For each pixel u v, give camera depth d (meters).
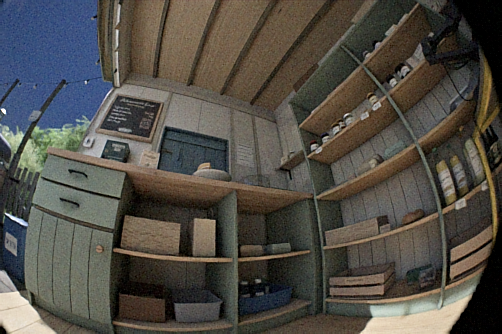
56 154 0.591
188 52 1.615
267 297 0.792
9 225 0.378
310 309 0.761
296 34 1.355
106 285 0.471
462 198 0.182
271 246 0.980
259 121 2.199
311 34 1.320
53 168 0.568
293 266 1.055
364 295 0.545
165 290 0.953
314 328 0.544
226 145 1.825
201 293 0.916
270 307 0.770
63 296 0.332
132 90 1.646
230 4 1.127
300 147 1.780
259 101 2.299
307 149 1.307
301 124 1.382
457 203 0.206
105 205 0.634
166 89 1.826
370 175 0.751
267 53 1.613
